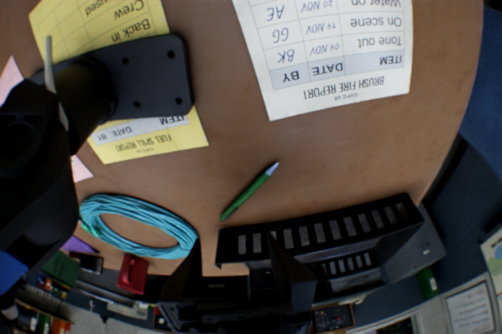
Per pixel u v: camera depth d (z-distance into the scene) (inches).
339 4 4.33
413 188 10.89
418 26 4.39
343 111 6.99
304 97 6.55
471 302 29.43
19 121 1.99
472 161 40.31
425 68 5.46
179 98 6.34
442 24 4.05
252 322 4.11
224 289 74.73
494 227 26.52
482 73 9.92
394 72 5.70
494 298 18.80
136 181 9.40
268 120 7.25
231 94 6.48
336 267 17.21
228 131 7.53
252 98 6.61
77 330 50.68
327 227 11.05
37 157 2.12
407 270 52.69
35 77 4.38
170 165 8.67
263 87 6.28
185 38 5.07
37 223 2.17
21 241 2.26
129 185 9.62
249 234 11.98
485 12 5.76
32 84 2.46
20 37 3.21
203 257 16.97
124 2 3.91
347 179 9.75
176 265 19.26
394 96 6.44
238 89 6.37
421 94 6.26
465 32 3.90
